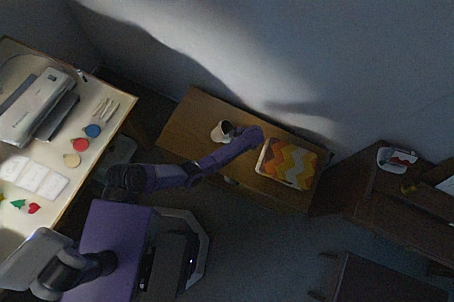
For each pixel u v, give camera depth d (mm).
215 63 1595
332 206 1830
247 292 1993
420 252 1599
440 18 889
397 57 1085
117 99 1418
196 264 1749
